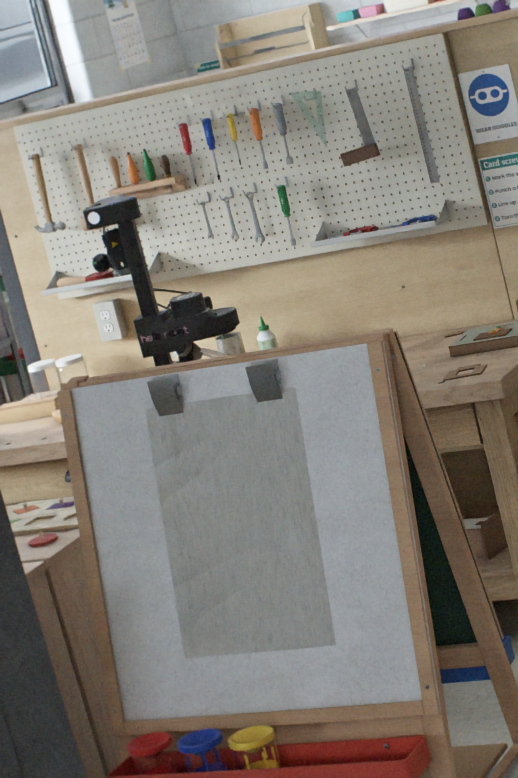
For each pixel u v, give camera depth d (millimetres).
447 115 5913
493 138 5914
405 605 3726
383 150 6012
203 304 5289
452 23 5860
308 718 3811
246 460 3828
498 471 5482
